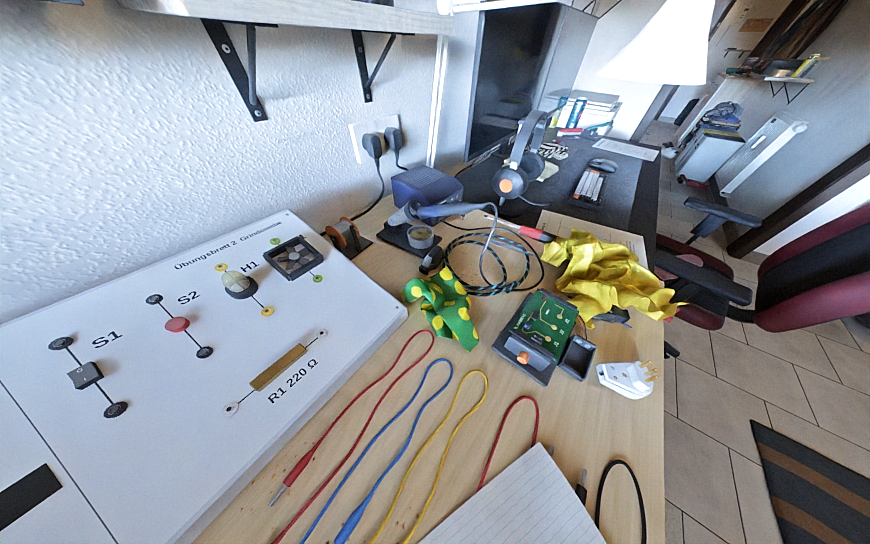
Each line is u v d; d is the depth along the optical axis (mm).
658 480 251
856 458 937
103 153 266
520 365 319
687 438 948
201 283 298
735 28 3870
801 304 621
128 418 219
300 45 361
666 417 997
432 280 394
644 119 1619
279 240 358
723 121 2857
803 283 688
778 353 1236
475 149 635
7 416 203
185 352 255
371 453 254
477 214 606
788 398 1079
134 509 193
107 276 309
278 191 428
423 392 299
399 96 549
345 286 347
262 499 227
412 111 602
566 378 320
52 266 274
